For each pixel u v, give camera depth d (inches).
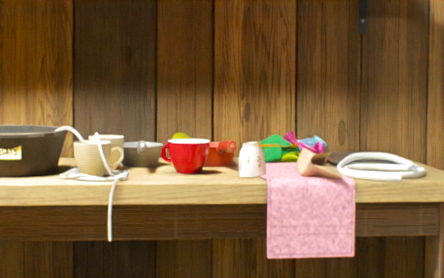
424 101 112.89
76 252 108.15
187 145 92.39
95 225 87.77
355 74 111.43
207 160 99.68
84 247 108.25
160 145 99.56
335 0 110.58
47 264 107.77
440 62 112.79
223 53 109.21
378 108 112.15
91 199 86.01
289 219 88.25
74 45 106.83
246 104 109.93
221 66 109.26
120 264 108.93
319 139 106.94
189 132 109.05
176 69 108.42
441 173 96.95
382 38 111.72
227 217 89.46
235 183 87.83
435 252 93.21
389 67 112.05
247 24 109.40
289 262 111.74
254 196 88.10
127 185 86.40
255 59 109.77
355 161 99.05
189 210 88.92
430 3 112.20
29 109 106.48
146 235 88.49
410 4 111.96
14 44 105.83
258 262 111.21
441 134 113.33
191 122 109.02
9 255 107.11
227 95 109.56
